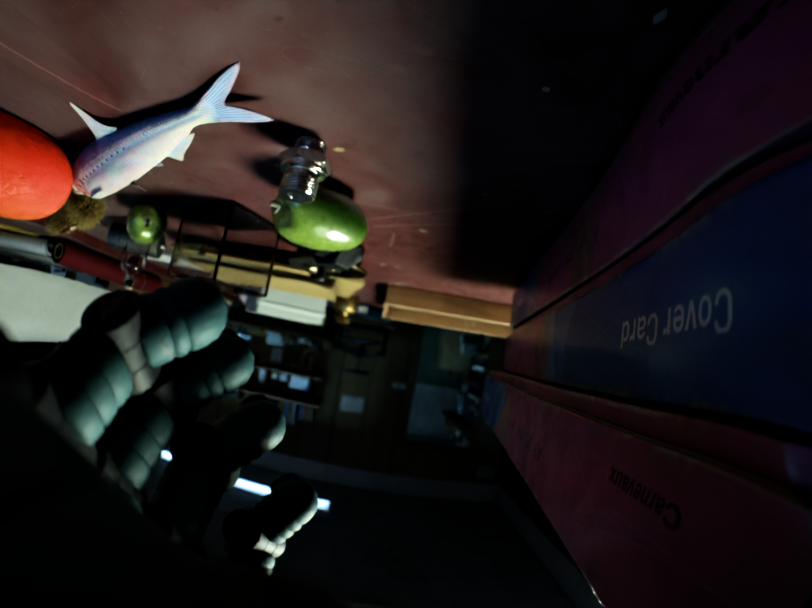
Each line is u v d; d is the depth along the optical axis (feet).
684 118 0.223
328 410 14.832
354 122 0.545
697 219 0.226
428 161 0.639
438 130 0.534
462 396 22.139
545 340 0.792
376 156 0.650
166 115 0.480
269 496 0.251
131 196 1.001
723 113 0.179
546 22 0.263
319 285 1.645
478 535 10.992
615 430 0.294
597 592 0.194
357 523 11.051
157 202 1.059
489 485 14.525
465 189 0.726
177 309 0.179
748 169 0.169
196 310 0.186
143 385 0.169
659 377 0.265
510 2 0.250
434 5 0.280
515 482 13.047
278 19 0.311
